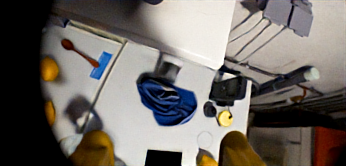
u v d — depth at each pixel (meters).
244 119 0.618
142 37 0.131
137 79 0.561
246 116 0.625
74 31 0.554
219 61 0.141
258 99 1.209
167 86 0.505
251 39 0.555
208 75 0.648
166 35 0.136
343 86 0.686
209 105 0.600
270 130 1.121
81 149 0.072
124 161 0.448
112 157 0.083
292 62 0.621
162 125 0.514
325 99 0.779
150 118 0.523
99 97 0.498
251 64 0.723
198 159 0.514
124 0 0.137
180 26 0.143
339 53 0.488
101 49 0.562
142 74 0.573
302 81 0.613
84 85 0.497
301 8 0.330
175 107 0.530
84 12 0.122
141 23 0.133
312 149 0.727
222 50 0.147
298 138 0.847
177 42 0.136
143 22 0.134
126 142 0.472
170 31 0.138
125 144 0.469
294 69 0.667
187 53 0.138
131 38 0.138
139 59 0.591
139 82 0.559
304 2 0.336
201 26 0.150
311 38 0.468
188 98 0.583
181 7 0.152
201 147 0.532
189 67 0.638
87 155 0.067
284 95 0.993
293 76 0.666
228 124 0.578
